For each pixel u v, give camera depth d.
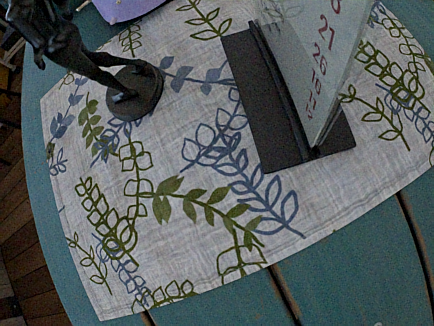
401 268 0.128
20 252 1.134
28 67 0.253
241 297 0.150
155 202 0.173
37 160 0.212
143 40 0.202
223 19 0.187
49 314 1.021
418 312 0.116
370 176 0.144
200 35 0.189
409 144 0.139
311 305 0.139
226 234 0.159
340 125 0.149
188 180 0.170
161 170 0.176
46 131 0.214
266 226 0.154
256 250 0.153
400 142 0.141
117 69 0.202
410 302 0.120
